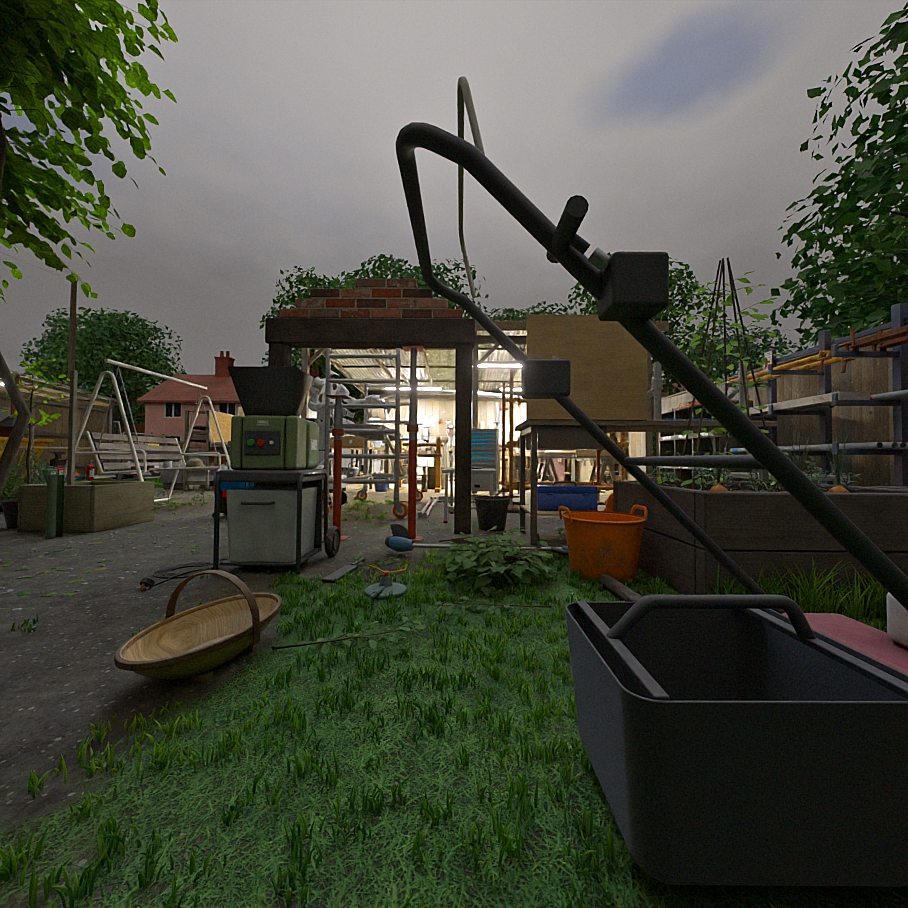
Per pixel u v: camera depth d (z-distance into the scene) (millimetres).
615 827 626
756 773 482
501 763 751
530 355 2702
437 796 681
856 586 1548
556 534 3120
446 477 3703
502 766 749
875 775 481
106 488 3154
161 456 4850
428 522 3669
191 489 7226
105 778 714
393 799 662
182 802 666
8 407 10593
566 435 2734
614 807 580
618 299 410
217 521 1955
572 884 531
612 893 516
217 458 7085
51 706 919
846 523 435
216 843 595
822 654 656
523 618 1382
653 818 493
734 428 442
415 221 629
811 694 670
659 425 2689
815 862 488
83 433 12871
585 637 654
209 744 801
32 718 876
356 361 8985
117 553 2392
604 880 547
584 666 676
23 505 3056
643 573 2046
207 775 723
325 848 589
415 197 573
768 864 489
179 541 2748
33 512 3054
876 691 570
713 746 481
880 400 2883
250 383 2005
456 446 2839
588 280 445
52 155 2700
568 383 849
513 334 7349
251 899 520
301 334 2856
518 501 5221
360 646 1215
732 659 799
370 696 967
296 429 2011
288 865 564
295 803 665
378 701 947
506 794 686
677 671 797
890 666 610
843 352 2894
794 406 3281
